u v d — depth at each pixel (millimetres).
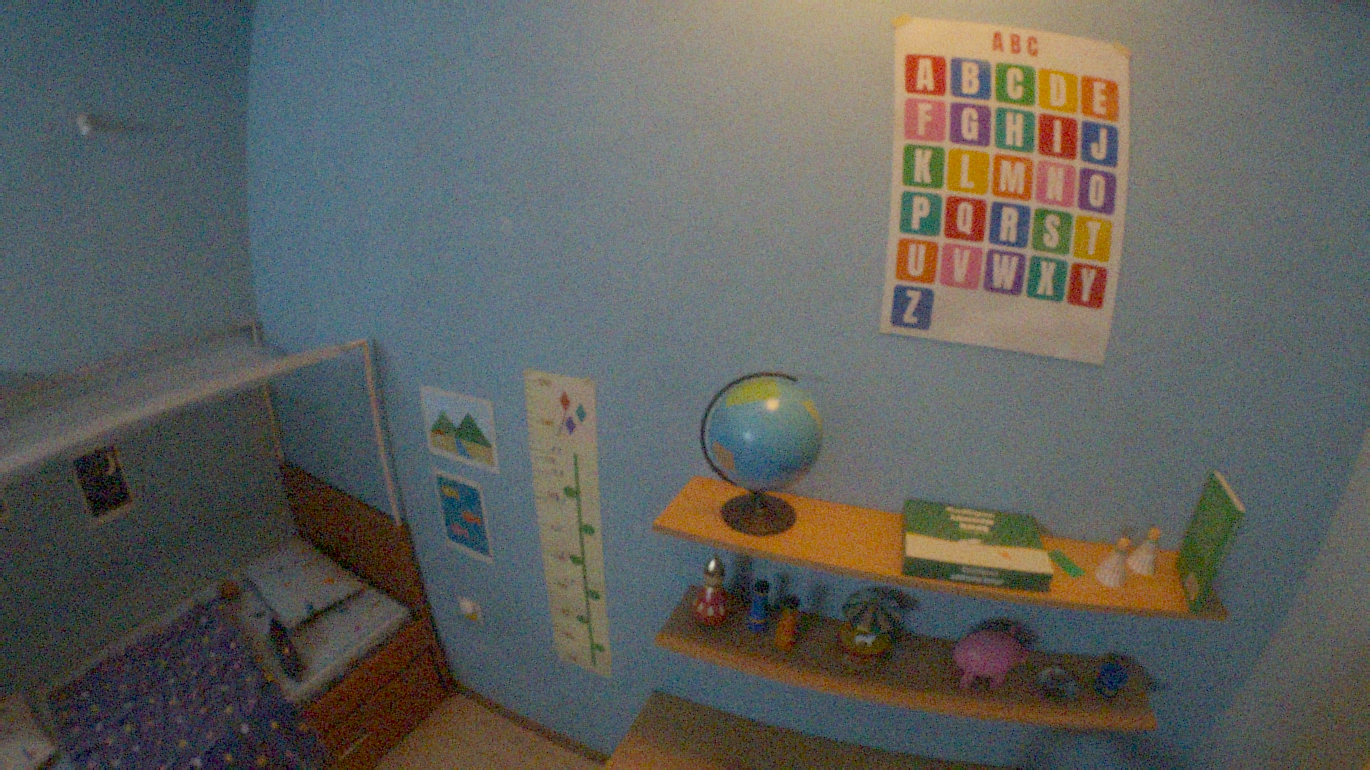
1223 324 633
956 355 857
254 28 1383
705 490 1060
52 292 911
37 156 749
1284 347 579
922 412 908
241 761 926
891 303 877
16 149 665
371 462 1625
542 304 1156
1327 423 551
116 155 1038
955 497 922
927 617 1008
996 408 851
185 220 1373
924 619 1012
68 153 858
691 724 1265
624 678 1425
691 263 999
